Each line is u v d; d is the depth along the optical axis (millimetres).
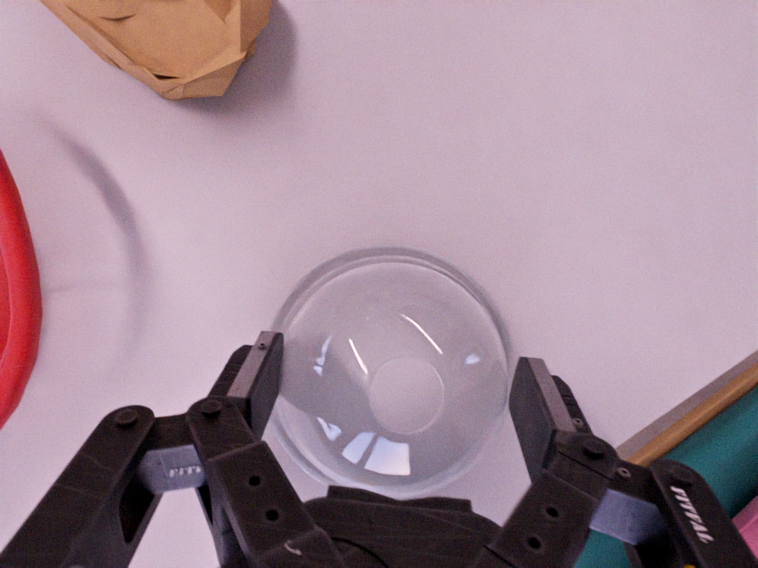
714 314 199
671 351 197
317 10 189
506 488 191
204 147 184
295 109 187
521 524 90
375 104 190
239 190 185
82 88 181
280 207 186
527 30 195
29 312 136
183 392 182
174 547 180
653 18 200
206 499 118
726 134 201
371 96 190
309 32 188
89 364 179
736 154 201
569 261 195
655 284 197
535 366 150
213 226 184
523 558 84
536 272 193
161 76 154
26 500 177
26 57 180
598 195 196
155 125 183
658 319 197
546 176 195
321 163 188
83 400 179
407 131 191
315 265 187
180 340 182
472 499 189
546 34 196
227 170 185
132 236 181
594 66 197
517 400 156
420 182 190
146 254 182
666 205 198
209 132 184
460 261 191
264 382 139
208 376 183
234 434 112
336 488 103
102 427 110
